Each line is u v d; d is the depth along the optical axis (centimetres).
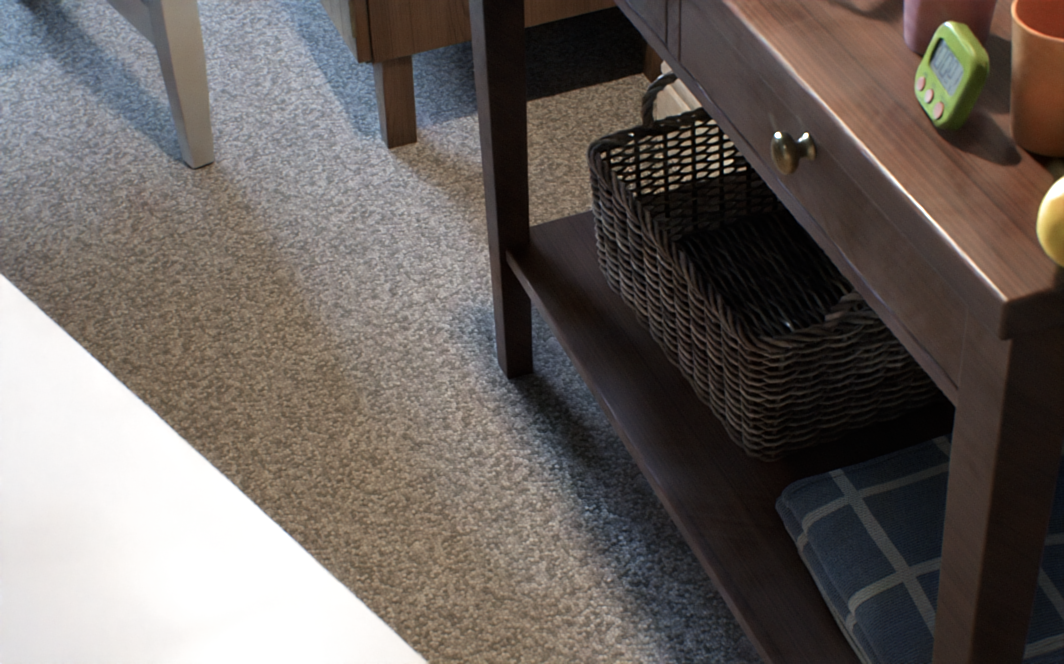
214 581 111.1
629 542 236.0
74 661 107.2
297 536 238.4
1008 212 133.4
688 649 223.6
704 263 240.3
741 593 202.2
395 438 250.4
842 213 153.4
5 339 127.1
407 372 259.6
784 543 207.2
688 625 226.2
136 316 269.7
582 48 315.4
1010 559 146.9
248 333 266.4
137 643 108.0
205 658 107.1
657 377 226.8
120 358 263.4
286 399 256.5
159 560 112.5
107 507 115.7
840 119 142.1
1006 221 132.7
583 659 223.0
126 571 111.9
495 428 251.2
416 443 249.6
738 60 164.1
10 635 108.8
